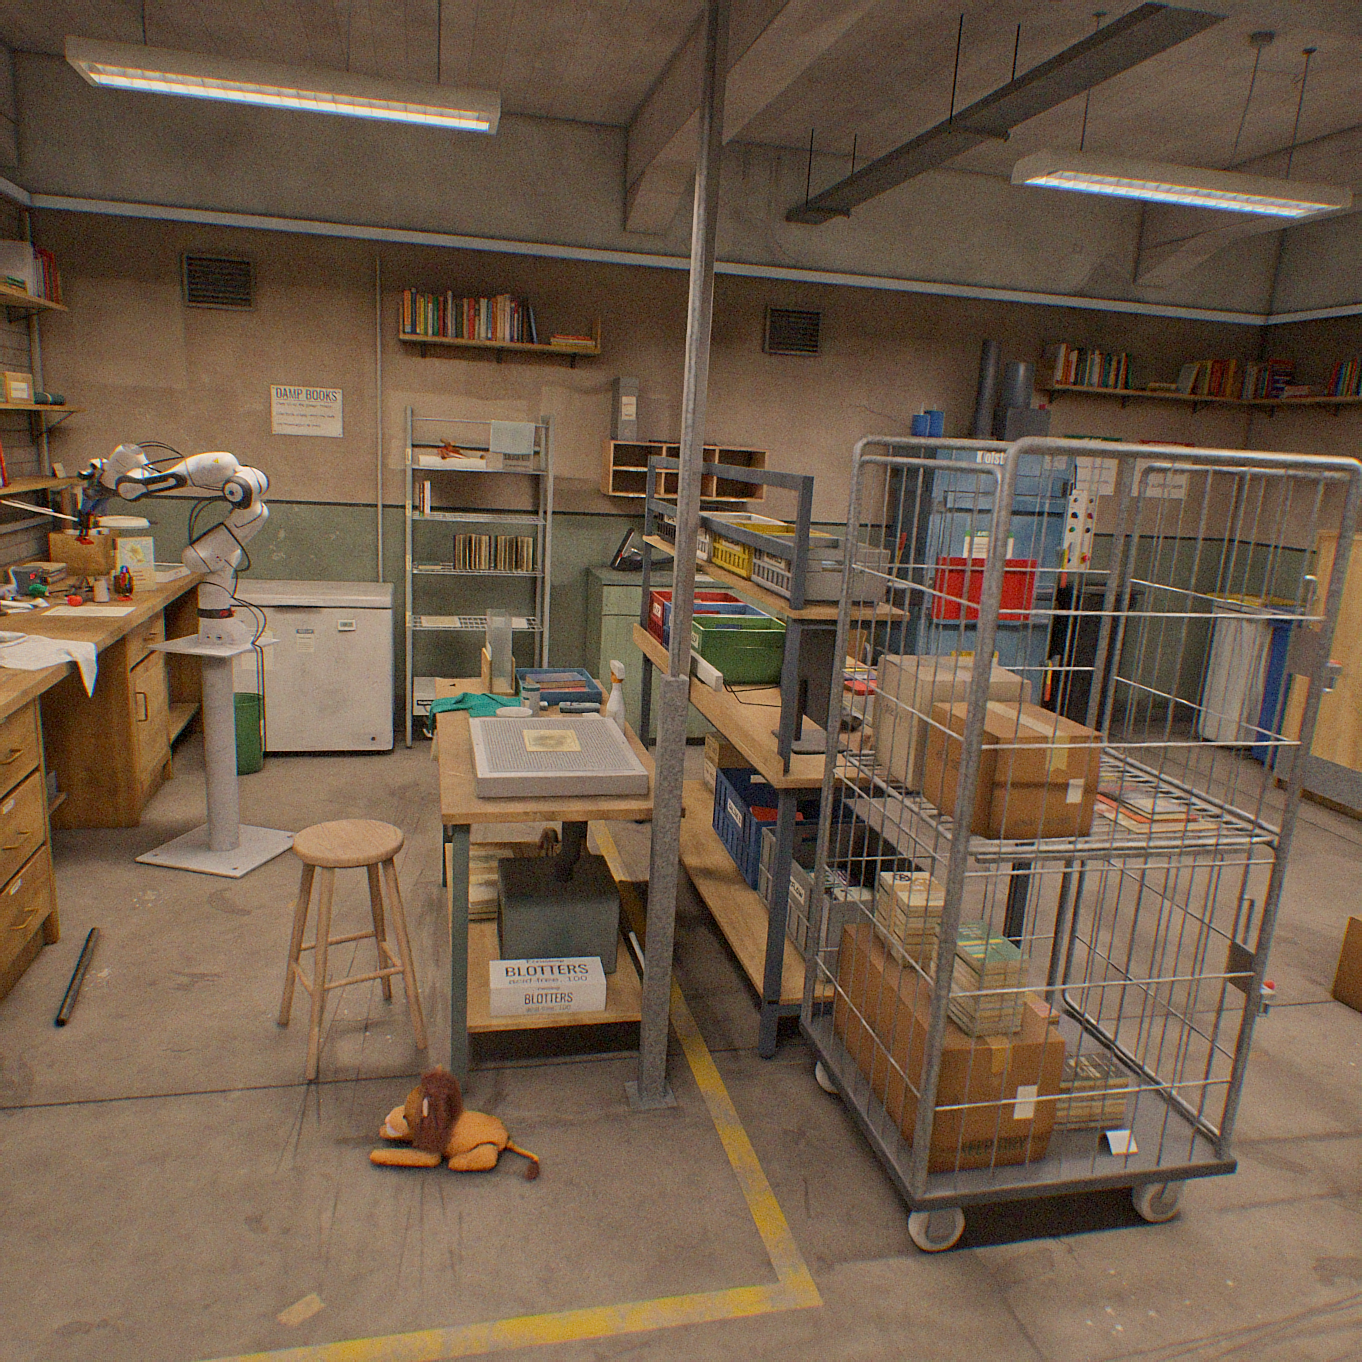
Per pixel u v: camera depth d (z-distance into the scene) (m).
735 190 5.842
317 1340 2.005
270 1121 2.619
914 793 2.779
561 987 2.830
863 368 6.243
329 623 5.300
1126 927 4.003
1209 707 6.725
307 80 3.420
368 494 5.786
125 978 3.237
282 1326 2.031
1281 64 4.243
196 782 4.986
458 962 2.672
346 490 5.755
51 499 5.249
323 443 5.673
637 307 5.872
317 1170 2.458
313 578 5.825
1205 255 6.165
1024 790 2.098
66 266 5.216
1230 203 4.263
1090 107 4.887
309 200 5.386
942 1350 2.064
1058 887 4.342
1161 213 6.246
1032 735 2.084
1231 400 6.594
